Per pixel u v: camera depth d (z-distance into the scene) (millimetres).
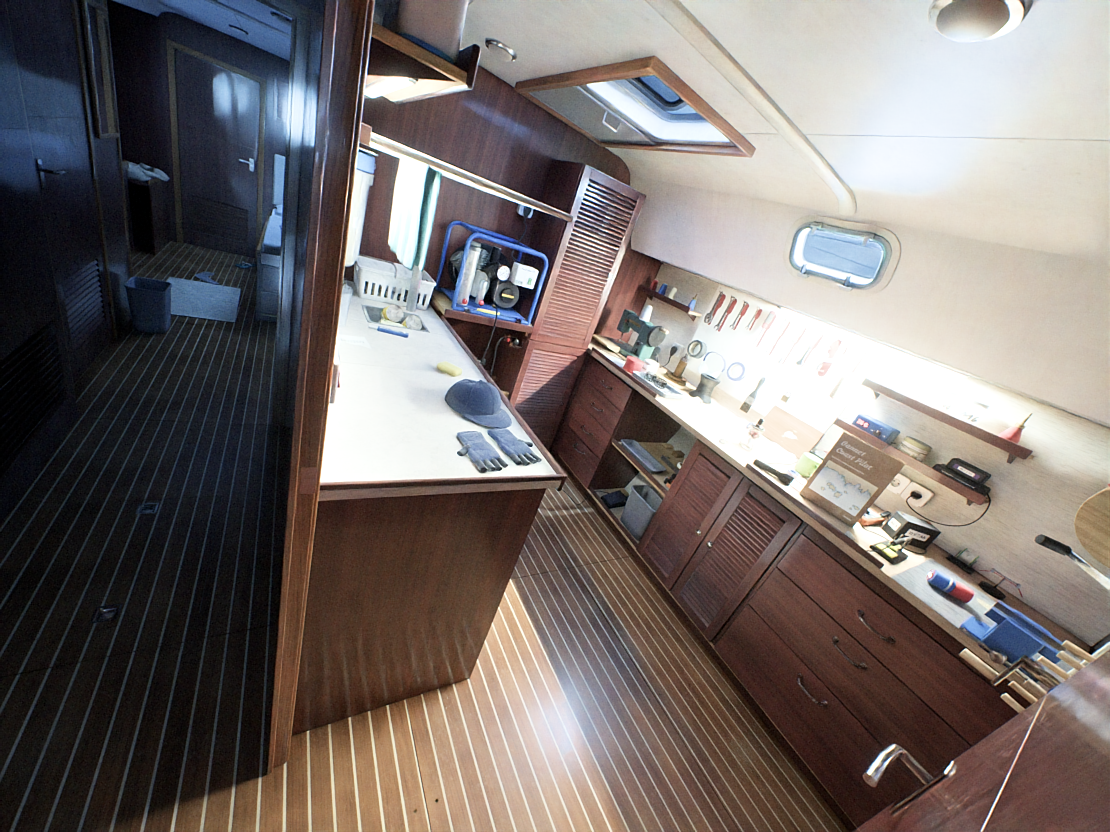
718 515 1863
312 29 1299
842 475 1561
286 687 963
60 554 1388
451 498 976
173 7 3402
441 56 560
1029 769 366
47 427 1647
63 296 1929
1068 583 1403
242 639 1346
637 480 2799
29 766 969
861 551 1382
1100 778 270
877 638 1353
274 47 3630
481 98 1979
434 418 1196
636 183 2512
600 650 1757
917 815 497
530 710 1451
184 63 3809
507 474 1070
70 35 1864
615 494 2624
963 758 560
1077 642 1350
